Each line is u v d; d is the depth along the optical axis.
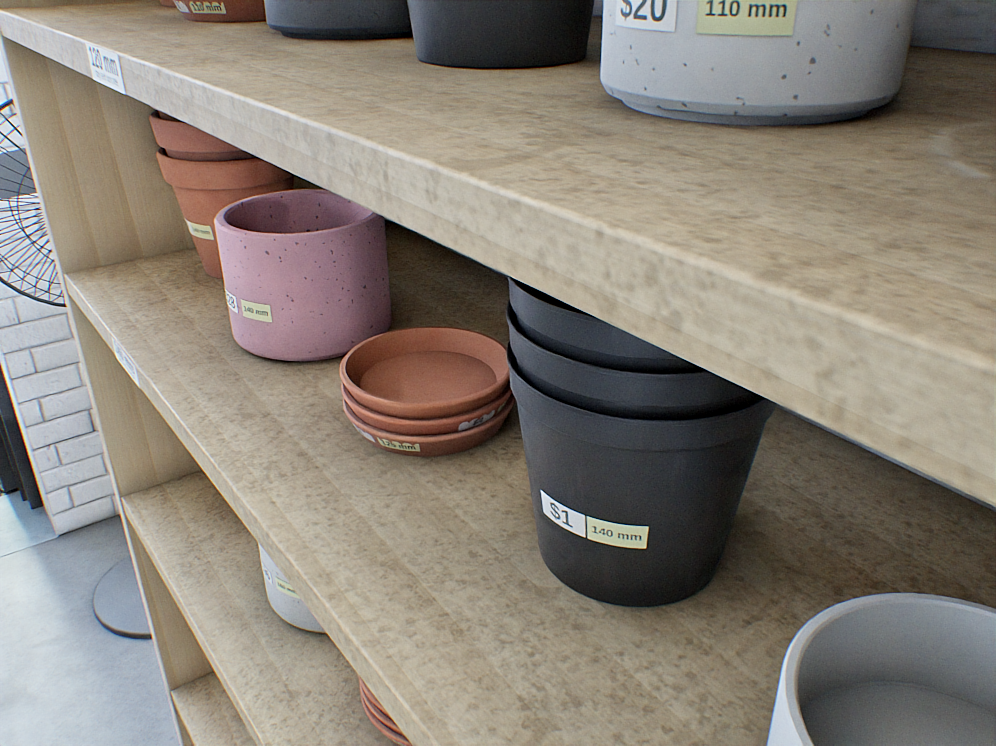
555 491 0.431
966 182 0.222
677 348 0.184
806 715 0.377
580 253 0.201
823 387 0.156
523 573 0.476
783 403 0.164
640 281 0.187
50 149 0.857
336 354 0.710
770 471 0.564
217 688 1.192
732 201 0.208
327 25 0.519
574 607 0.452
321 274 0.675
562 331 0.377
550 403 0.398
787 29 0.266
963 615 0.368
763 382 0.167
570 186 0.221
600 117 0.303
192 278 0.890
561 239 0.205
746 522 0.515
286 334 0.693
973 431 0.135
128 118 0.889
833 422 0.156
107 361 0.969
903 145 0.260
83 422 2.221
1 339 2.030
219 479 0.576
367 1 0.514
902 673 0.389
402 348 0.654
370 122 0.298
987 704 0.379
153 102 0.455
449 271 0.902
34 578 2.146
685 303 0.178
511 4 0.395
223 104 0.369
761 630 0.436
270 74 0.403
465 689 0.403
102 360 0.965
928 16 0.476
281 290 0.676
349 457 0.583
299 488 0.551
